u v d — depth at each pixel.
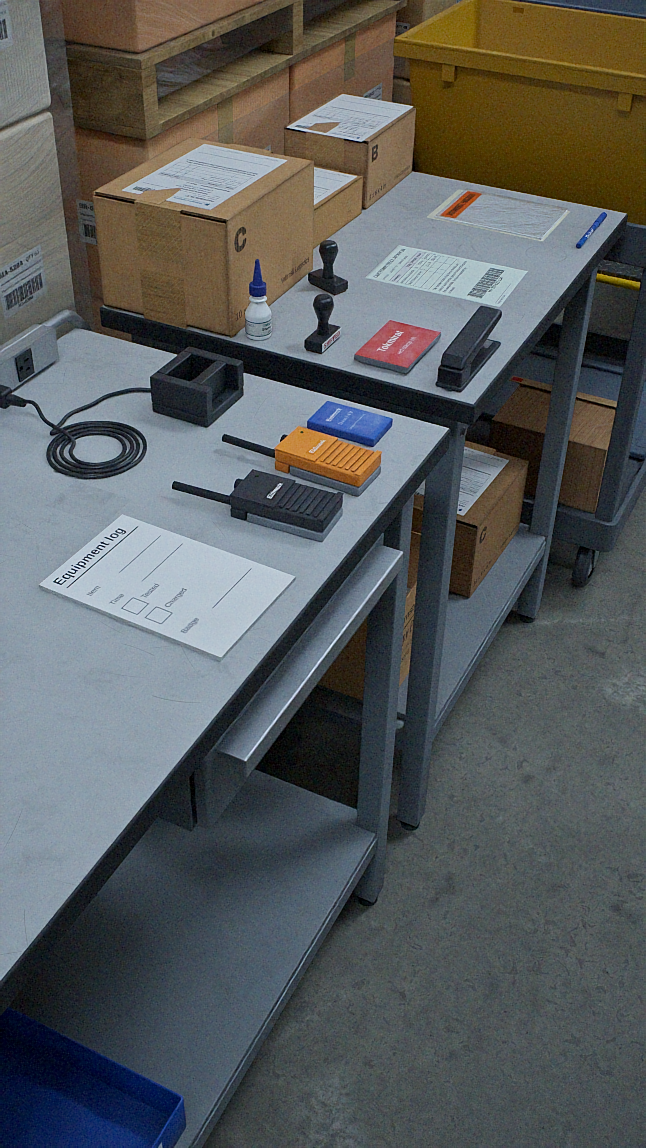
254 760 1.158
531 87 2.084
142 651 1.118
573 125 2.093
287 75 2.212
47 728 1.037
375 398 1.575
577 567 2.591
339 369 1.578
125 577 1.197
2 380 1.457
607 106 2.045
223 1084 1.525
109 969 1.652
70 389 1.498
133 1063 1.544
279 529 1.271
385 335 1.628
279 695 1.210
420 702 1.907
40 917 0.885
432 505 1.671
